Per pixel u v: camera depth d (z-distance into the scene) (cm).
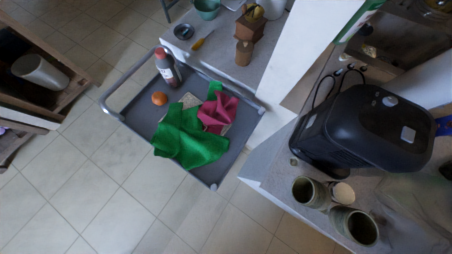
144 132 57.5
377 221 42.7
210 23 74.2
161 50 49.3
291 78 42.4
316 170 47.7
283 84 46.1
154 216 121.3
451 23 70.7
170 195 126.7
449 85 39.9
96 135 145.4
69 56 180.2
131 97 160.2
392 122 28.0
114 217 121.1
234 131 57.6
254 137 103.6
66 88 146.7
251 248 113.8
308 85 59.0
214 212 122.2
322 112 39.3
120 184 129.8
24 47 161.2
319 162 45.1
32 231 117.9
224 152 54.8
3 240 115.8
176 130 53.0
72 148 141.0
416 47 77.1
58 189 128.5
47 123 138.8
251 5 61.6
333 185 39.9
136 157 137.9
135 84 166.0
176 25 73.7
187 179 131.2
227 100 62.1
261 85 52.7
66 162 136.4
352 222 41.3
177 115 57.4
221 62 65.6
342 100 32.6
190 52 67.6
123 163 136.1
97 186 129.3
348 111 29.4
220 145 54.2
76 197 126.3
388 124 27.9
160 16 204.7
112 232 117.5
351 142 29.1
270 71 44.9
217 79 71.0
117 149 140.6
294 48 34.7
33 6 212.4
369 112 28.7
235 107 60.6
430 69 42.4
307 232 117.4
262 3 68.3
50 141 143.4
